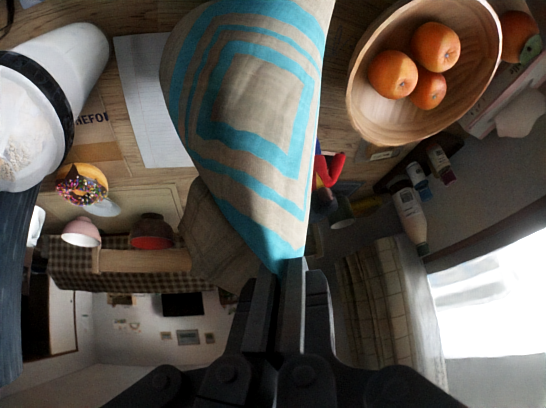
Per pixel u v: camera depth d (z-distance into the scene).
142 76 0.203
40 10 0.088
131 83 0.206
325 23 0.103
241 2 0.089
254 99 0.081
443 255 0.551
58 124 0.125
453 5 0.124
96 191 0.298
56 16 0.103
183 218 0.143
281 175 0.080
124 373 3.018
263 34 0.085
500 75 0.216
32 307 3.312
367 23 0.185
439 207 0.594
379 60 0.204
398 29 0.182
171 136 0.301
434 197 0.614
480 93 0.206
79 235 0.467
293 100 0.086
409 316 0.596
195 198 0.123
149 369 3.535
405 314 0.601
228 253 0.100
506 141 0.351
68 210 0.405
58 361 2.104
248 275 0.094
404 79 0.203
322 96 0.285
